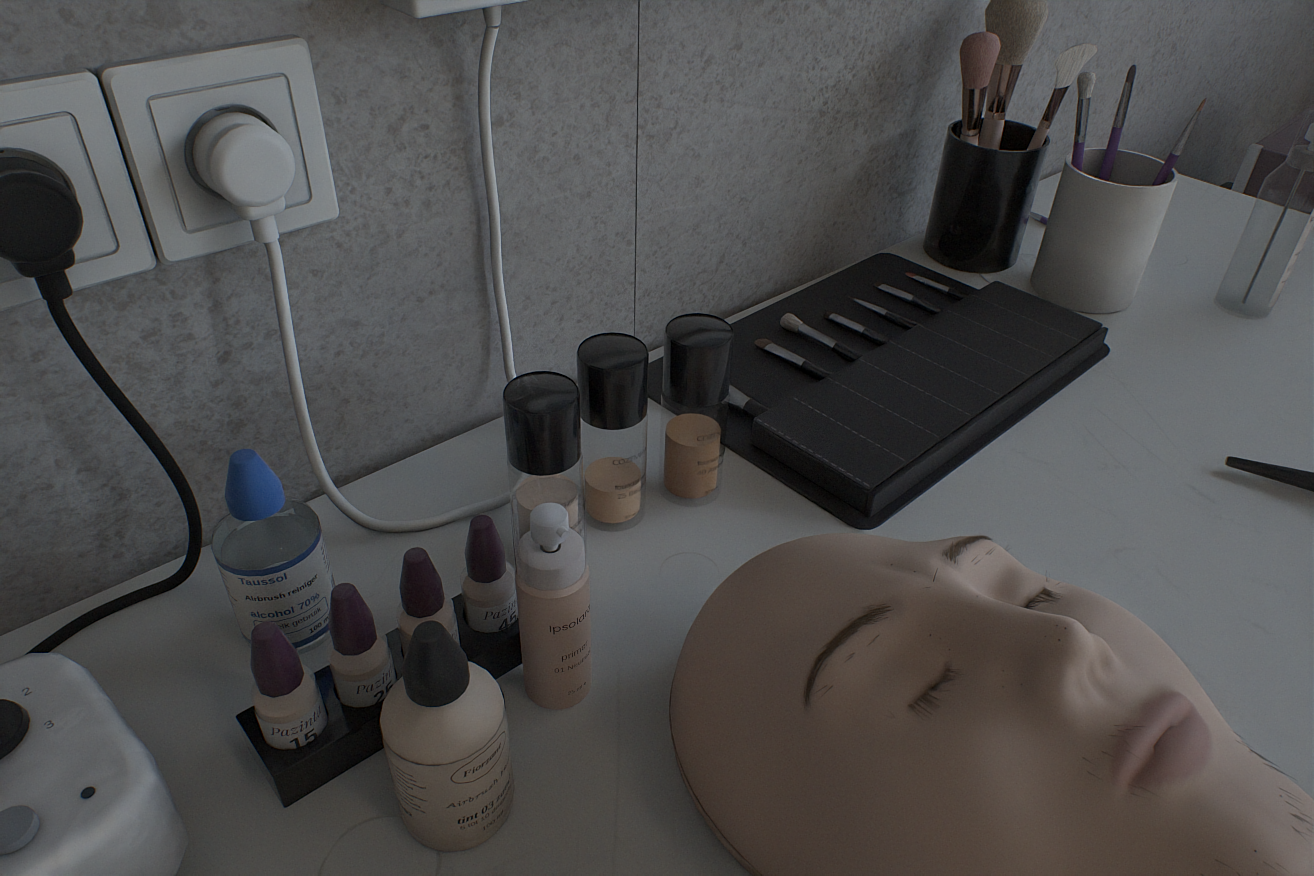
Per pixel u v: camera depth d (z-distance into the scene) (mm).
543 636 386
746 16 587
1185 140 661
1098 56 913
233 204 409
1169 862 255
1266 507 539
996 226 734
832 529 514
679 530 510
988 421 576
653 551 496
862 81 692
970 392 586
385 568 481
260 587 403
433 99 474
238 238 432
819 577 344
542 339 602
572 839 368
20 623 460
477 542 397
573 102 531
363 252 488
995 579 339
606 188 577
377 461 560
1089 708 280
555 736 405
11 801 311
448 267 528
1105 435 590
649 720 413
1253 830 255
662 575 483
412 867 357
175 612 454
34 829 301
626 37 534
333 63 432
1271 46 1206
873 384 590
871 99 710
